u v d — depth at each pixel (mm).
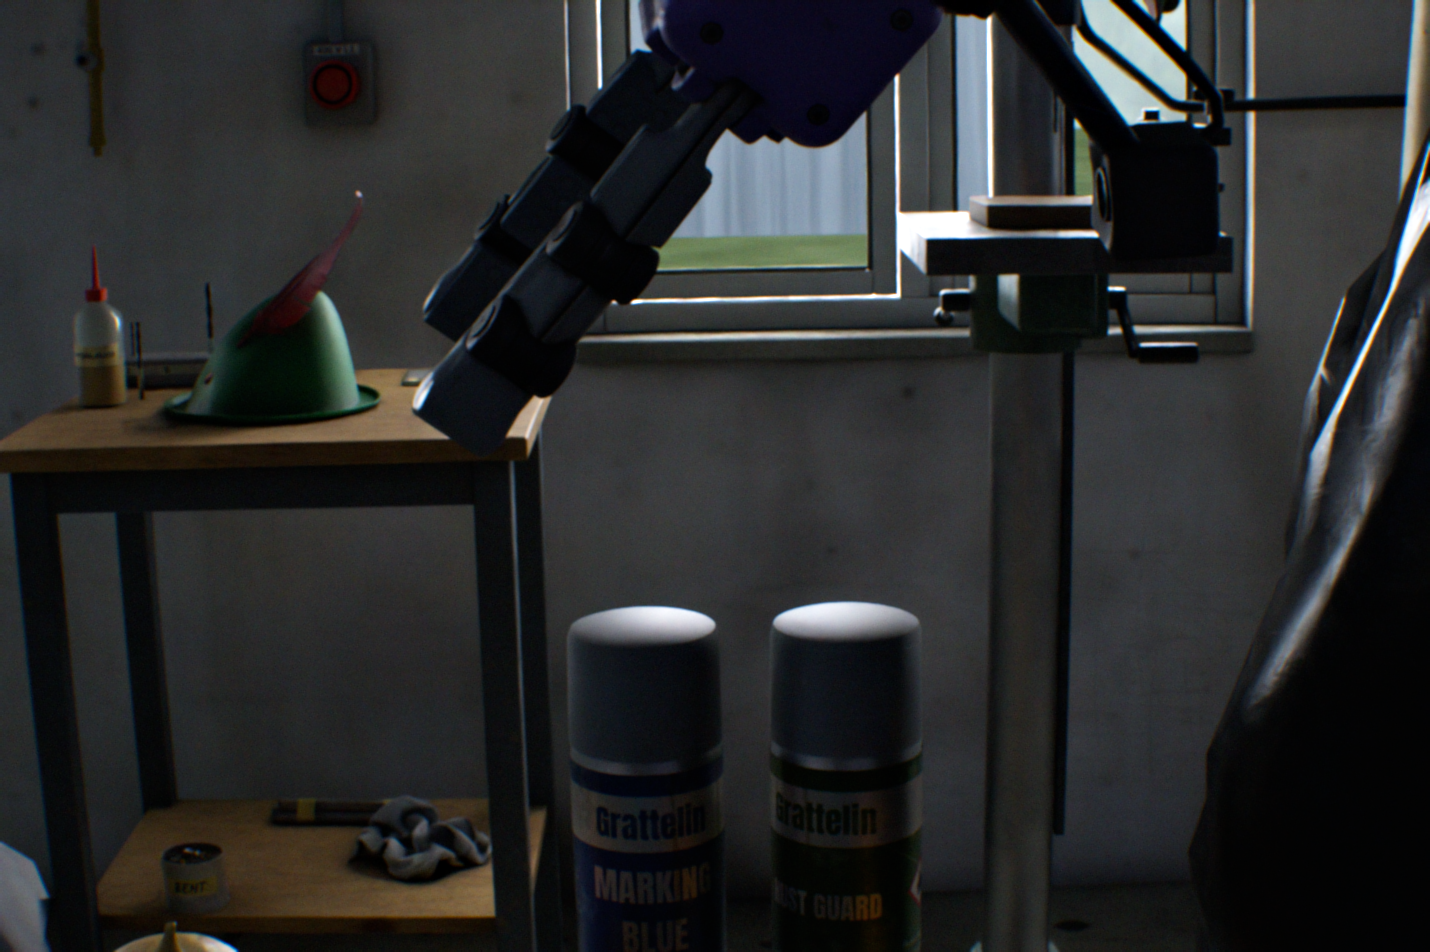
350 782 2973
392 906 2369
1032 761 2356
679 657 866
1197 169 425
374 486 2194
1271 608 714
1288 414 2874
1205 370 2860
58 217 2800
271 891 2411
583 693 876
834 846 879
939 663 2944
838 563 2912
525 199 454
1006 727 2352
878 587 2920
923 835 2997
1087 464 2886
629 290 410
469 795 2979
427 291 2828
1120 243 432
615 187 406
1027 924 2398
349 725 2955
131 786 2973
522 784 2260
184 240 2809
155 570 2648
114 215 2801
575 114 453
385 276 2823
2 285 2819
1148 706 2960
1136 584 2923
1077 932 2856
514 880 2283
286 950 2843
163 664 2674
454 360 424
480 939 2881
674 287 2887
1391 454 650
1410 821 656
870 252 2881
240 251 2813
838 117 398
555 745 2964
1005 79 2205
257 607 2918
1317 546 685
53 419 2334
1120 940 2823
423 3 2747
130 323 2832
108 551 2899
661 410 2865
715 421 2869
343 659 2935
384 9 2747
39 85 2761
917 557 2911
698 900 891
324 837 2580
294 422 2272
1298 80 2776
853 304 2882
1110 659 2945
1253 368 2860
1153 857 3009
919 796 896
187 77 2763
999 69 2208
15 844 2992
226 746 2961
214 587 2912
